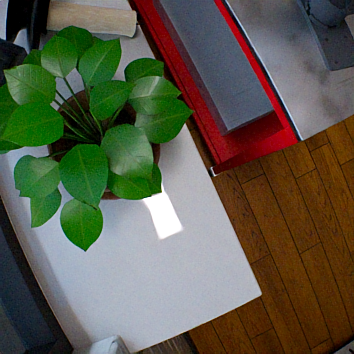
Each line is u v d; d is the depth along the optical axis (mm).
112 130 246
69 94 459
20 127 208
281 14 464
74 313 436
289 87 455
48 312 420
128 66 301
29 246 437
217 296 457
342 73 466
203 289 456
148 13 1079
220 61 984
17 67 225
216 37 989
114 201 454
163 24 1081
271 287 1269
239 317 1255
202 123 1068
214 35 989
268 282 1270
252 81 989
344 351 1150
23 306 396
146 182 289
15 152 445
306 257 1292
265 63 454
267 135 1085
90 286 441
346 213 1324
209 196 467
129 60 471
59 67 260
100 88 236
